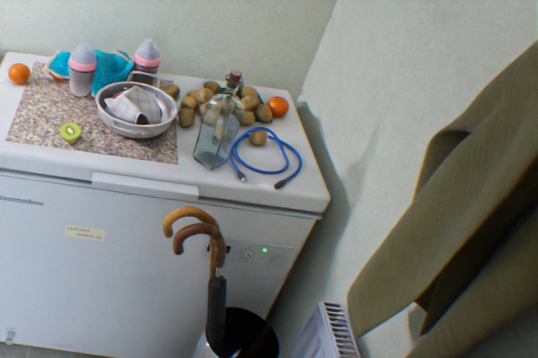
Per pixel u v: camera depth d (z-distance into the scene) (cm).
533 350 74.5
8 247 150.8
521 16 85.3
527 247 64.9
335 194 141.7
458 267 78.8
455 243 71.6
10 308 168.4
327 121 153.1
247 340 153.4
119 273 153.6
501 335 80.5
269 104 154.4
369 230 122.2
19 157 129.9
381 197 119.1
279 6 160.6
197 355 144.9
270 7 161.0
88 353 180.4
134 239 144.4
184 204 135.1
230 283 152.2
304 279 153.8
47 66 153.7
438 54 105.6
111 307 163.7
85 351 179.8
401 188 111.8
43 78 158.6
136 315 165.1
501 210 70.5
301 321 151.9
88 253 149.5
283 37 166.5
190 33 168.2
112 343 175.5
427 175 89.2
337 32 154.7
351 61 143.2
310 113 166.5
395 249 88.7
